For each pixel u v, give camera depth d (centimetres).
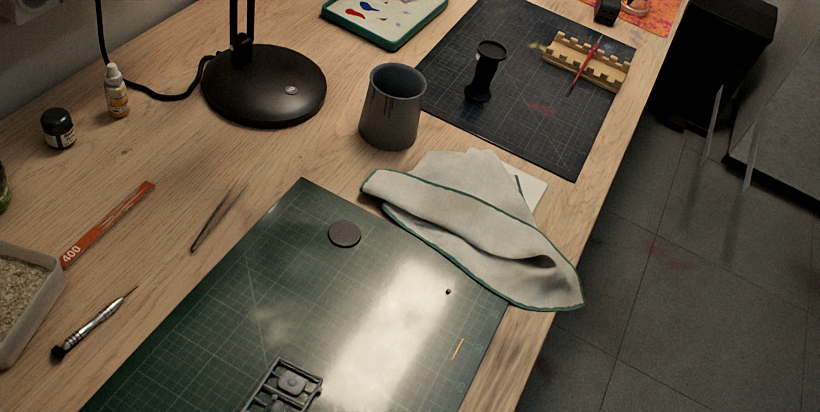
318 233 74.3
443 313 70.4
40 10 70.8
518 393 66.1
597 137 97.5
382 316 68.6
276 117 83.9
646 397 156.8
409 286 71.9
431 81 98.1
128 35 91.7
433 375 65.2
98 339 60.9
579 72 104.6
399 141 85.3
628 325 170.5
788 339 178.3
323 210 76.7
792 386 167.6
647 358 164.6
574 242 81.9
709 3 208.5
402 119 82.6
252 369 61.8
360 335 66.6
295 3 105.3
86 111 80.2
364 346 65.8
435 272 73.9
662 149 225.1
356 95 92.7
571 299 76.6
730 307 182.0
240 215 74.2
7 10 68.2
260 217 74.5
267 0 104.2
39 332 60.1
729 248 198.3
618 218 197.2
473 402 64.4
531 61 107.3
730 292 185.9
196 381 59.9
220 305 65.7
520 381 67.1
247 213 74.6
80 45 84.1
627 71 109.2
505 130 93.7
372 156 85.0
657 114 232.2
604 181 91.0
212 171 77.7
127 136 78.8
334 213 76.8
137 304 64.2
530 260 77.1
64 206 70.1
